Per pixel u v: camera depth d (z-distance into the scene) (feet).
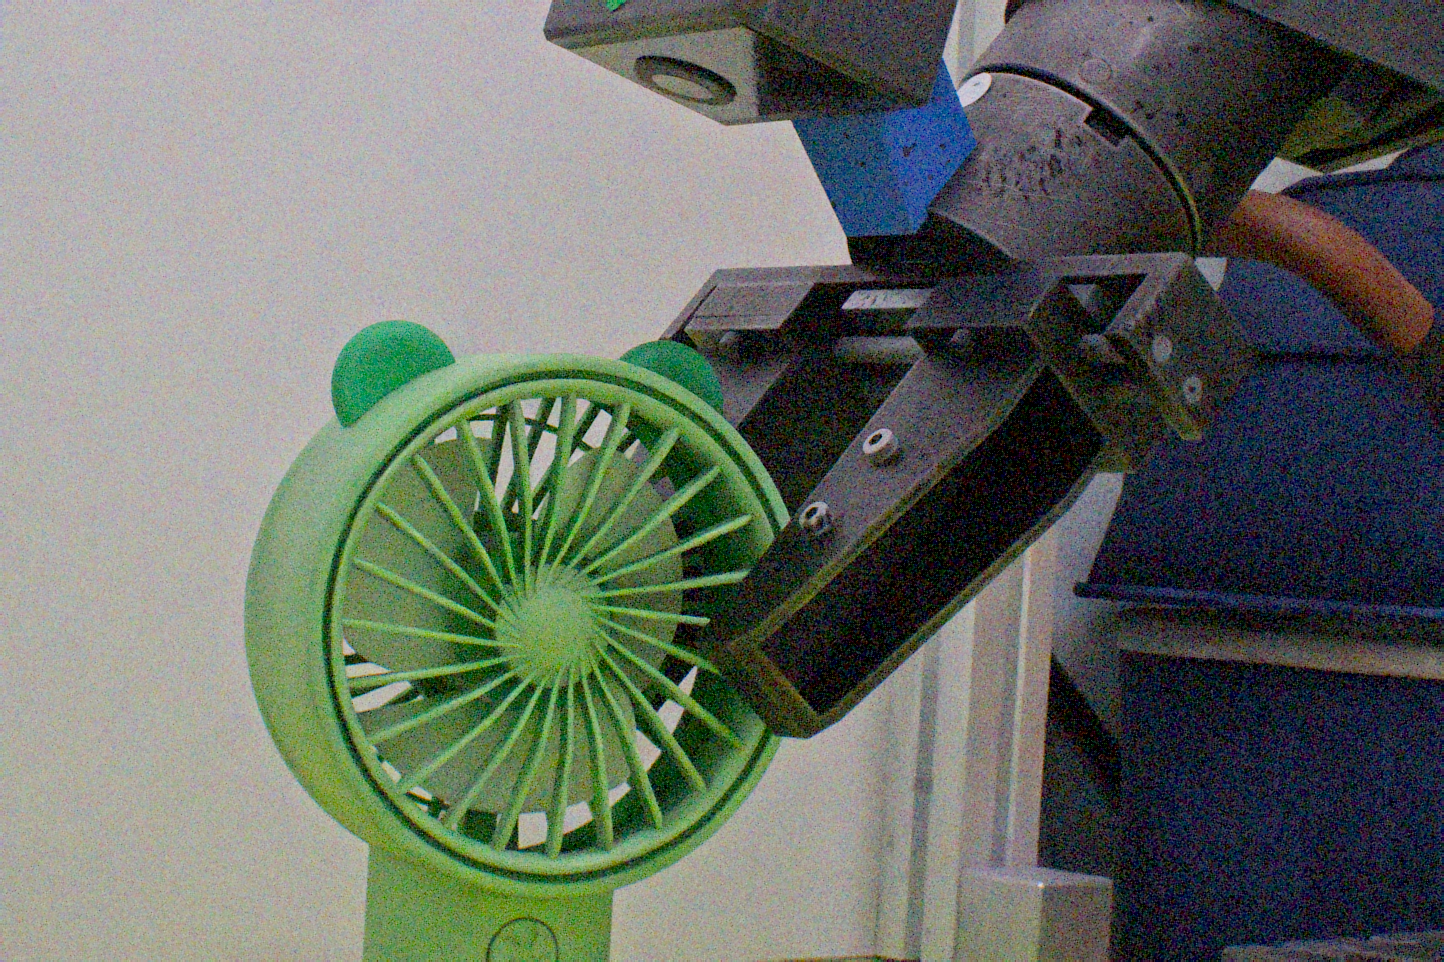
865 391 2.363
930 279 2.292
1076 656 7.883
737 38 2.154
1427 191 6.805
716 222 4.069
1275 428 6.603
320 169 3.760
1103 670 7.934
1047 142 2.280
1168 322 2.095
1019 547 2.134
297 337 3.738
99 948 3.579
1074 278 2.174
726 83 2.256
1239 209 5.653
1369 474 6.418
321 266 3.758
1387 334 5.661
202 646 3.661
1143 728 6.850
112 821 3.593
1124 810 6.979
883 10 2.167
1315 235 5.602
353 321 3.780
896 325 2.324
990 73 2.340
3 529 3.529
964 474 2.224
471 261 3.870
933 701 4.182
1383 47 2.360
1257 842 6.554
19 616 3.537
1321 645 6.448
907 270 2.323
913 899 4.159
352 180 3.783
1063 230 2.257
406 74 3.826
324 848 3.742
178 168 3.658
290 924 3.714
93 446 3.592
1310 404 6.562
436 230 3.844
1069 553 7.874
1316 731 6.461
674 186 4.035
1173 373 2.096
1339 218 6.921
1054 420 2.178
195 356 3.665
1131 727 6.904
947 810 4.109
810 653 2.160
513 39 3.909
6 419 3.535
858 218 2.303
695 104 2.325
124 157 3.621
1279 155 2.497
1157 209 2.293
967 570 2.143
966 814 4.101
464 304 3.864
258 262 3.712
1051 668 7.226
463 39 3.870
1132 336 2.081
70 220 3.583
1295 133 2.464
